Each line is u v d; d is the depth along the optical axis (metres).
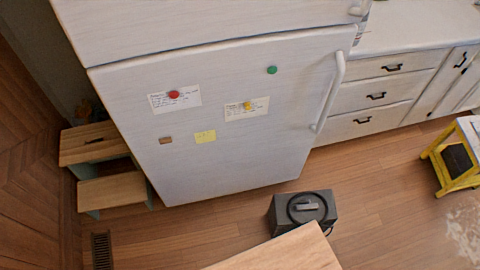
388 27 1.228
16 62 1.263
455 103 1.816
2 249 0.924
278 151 1.370
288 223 1.412
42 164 1.373
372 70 1.283
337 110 1.507
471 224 1.658
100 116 1.834
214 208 1.756
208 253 1.621
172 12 0.650
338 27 0.819
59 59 1.559
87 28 0.621
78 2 0.562
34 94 1.409
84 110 1.675
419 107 1.719
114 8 0.600
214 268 0.801
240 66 0.853
